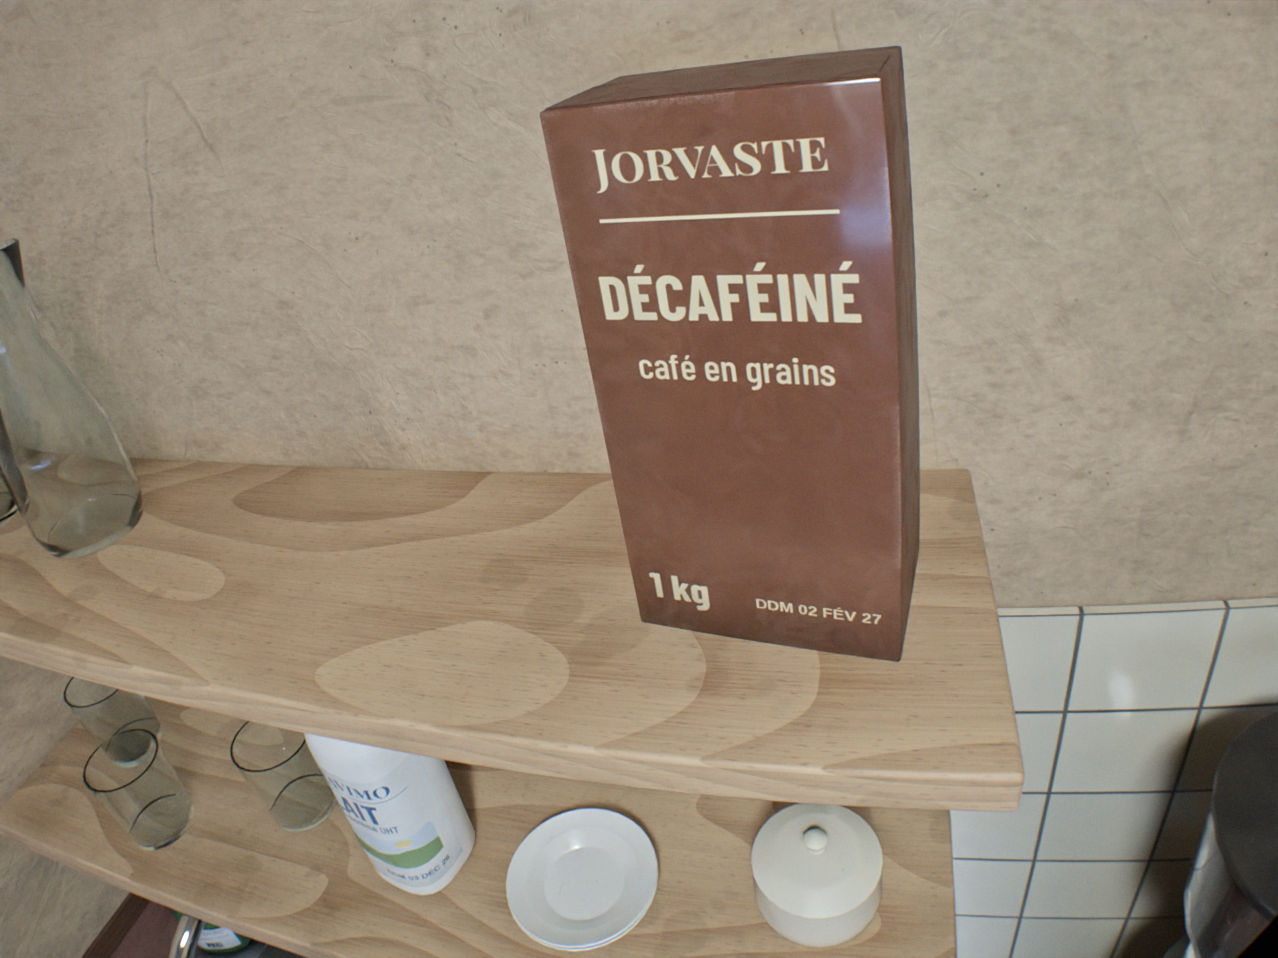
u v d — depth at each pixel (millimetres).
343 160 531
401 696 401
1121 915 604
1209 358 421
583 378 544
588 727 364
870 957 486
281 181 551
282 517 581
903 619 361
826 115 281
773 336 325
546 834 614
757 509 362
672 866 586
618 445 381
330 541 543
